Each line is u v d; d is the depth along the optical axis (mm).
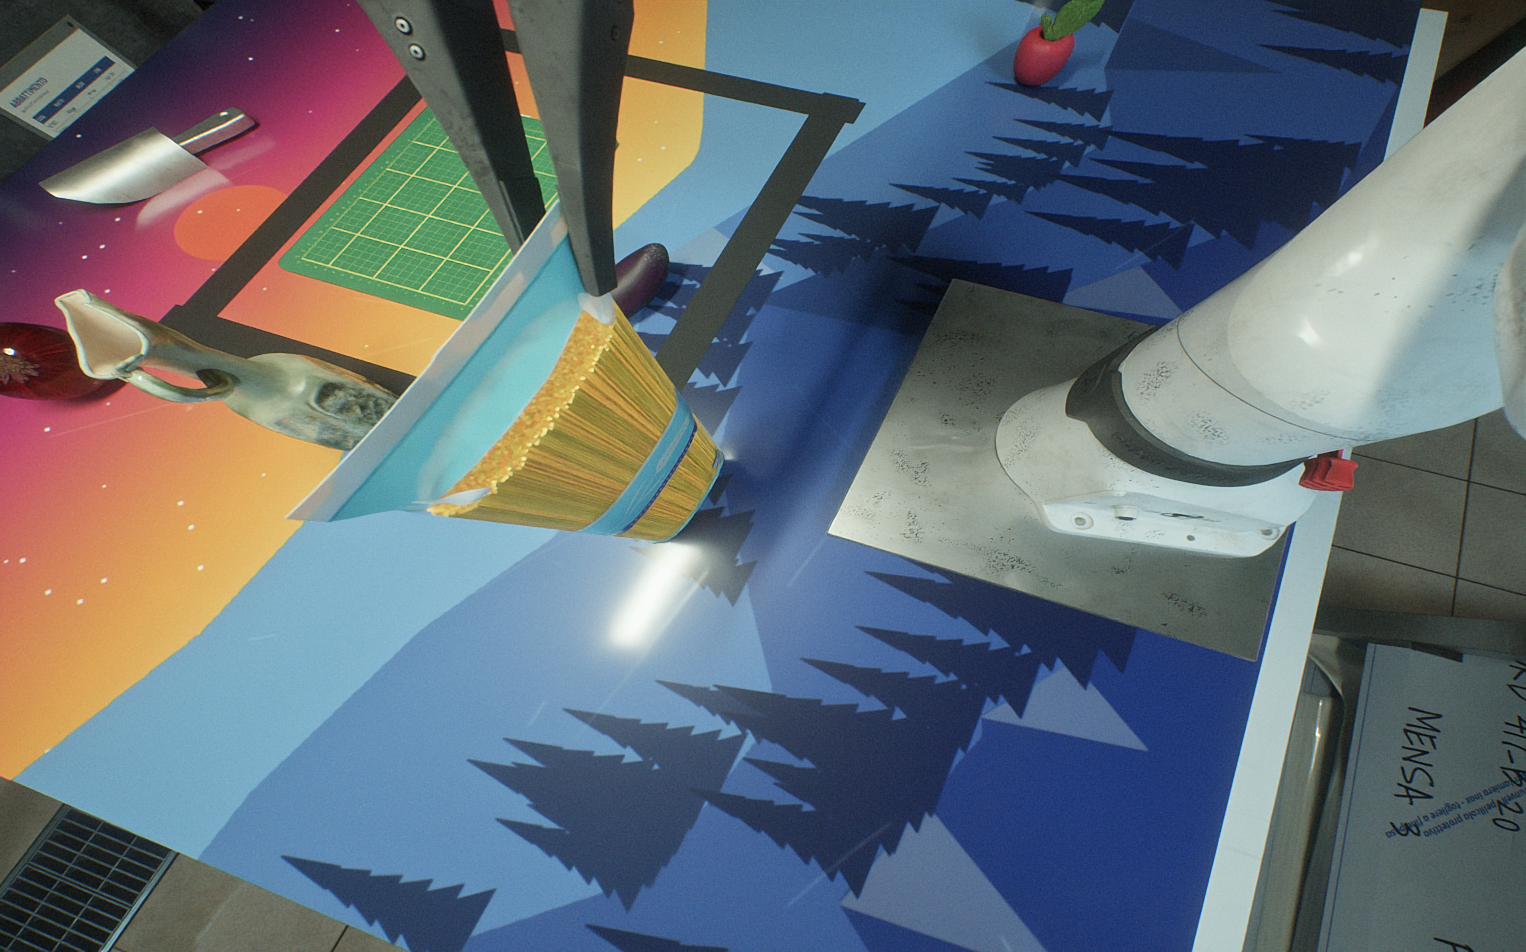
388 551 416
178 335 298
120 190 514
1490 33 1025
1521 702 684
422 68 120
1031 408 389
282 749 374
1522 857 634
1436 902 623
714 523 416
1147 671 376
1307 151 512
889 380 449
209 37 600
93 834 1089
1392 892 627
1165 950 328
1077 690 373
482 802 361
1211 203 496
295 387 357
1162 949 328
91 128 562
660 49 576
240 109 565
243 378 334
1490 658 701
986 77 552
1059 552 391
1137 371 269
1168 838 345
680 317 473
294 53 588
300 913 1037
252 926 1033
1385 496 1232
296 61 585
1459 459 1254
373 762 370
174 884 1058
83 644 400
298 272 494
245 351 474
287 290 493
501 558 412
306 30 599
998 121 533
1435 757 668
